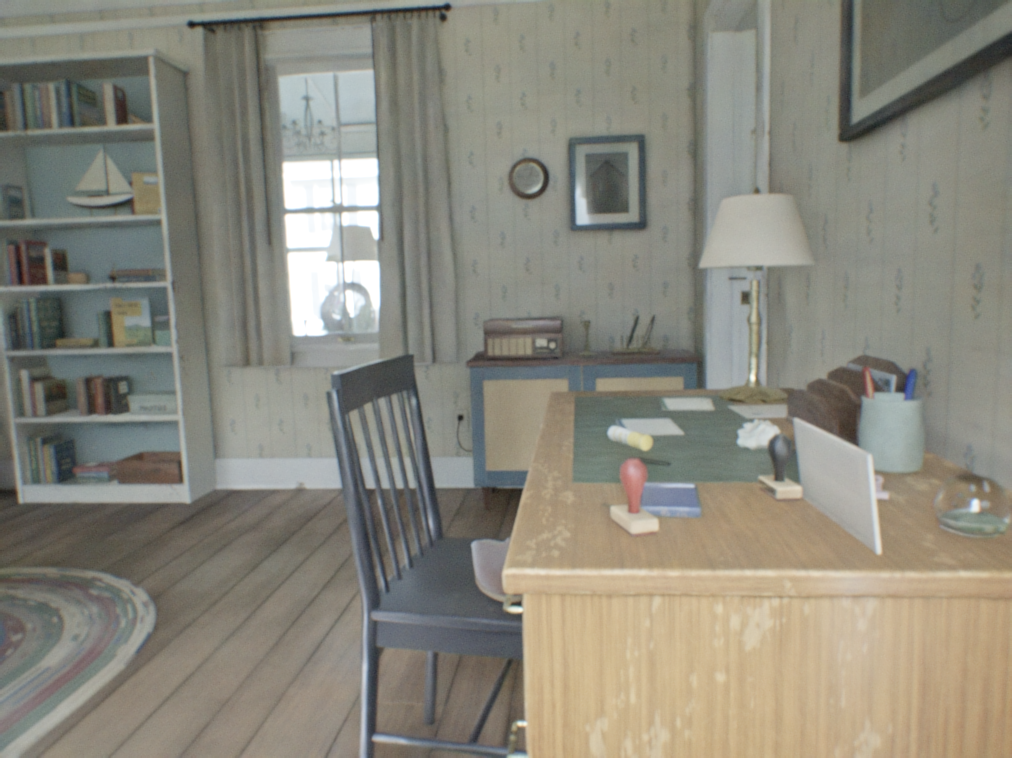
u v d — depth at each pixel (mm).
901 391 1164
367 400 1456
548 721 745
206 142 3779
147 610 2439
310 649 2148
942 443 1179
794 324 1974
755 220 1576
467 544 1655
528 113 3613
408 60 3526
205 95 3750
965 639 695
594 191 3617
